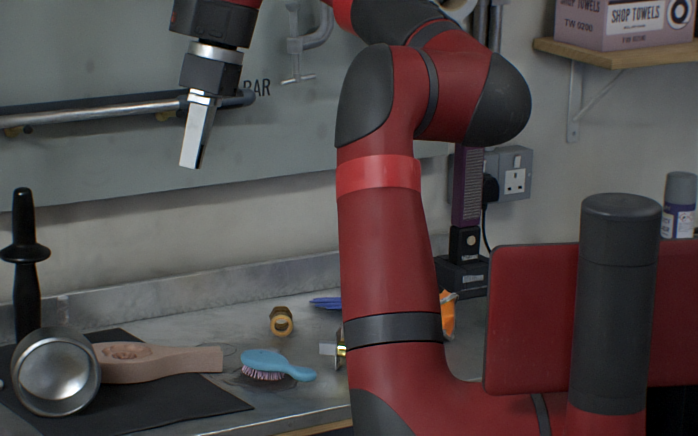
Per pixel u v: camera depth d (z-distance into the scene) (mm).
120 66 2866
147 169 2934
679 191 3247
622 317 2001
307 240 3171
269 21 2986
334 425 2692
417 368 2084
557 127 3402
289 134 3058
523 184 3336
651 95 3505
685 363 2096
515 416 2088
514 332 2037
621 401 2028
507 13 3279
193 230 3047
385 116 2137
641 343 2019
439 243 3288
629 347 2012
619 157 3500
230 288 3079
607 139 3473
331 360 2860
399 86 2155
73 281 2953
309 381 2719
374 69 2163
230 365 2825
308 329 2989
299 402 2694
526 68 3331
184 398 2686
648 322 2021
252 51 2983
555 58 3361
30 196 2692
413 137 2211
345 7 2471
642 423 2054
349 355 2118
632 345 2013
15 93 2785
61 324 2800
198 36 2467
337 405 2688
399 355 2084
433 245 3282
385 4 2408
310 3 3019
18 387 2572
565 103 3399
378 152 2131
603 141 3469
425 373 2086
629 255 1983
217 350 2786
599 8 3206
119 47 2857
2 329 2876
